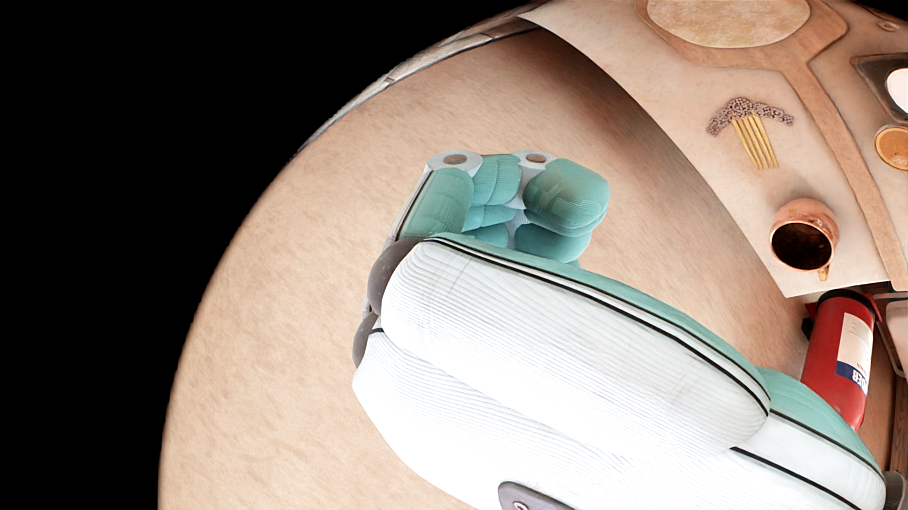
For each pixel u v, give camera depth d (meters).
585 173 0.075
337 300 0.272
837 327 0.881
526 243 0.105
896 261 0.502
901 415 1.640
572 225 0.084
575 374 0.055
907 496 0.076
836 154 0.382
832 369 0.832
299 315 0.240
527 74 0.352
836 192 0.446
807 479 0.065
